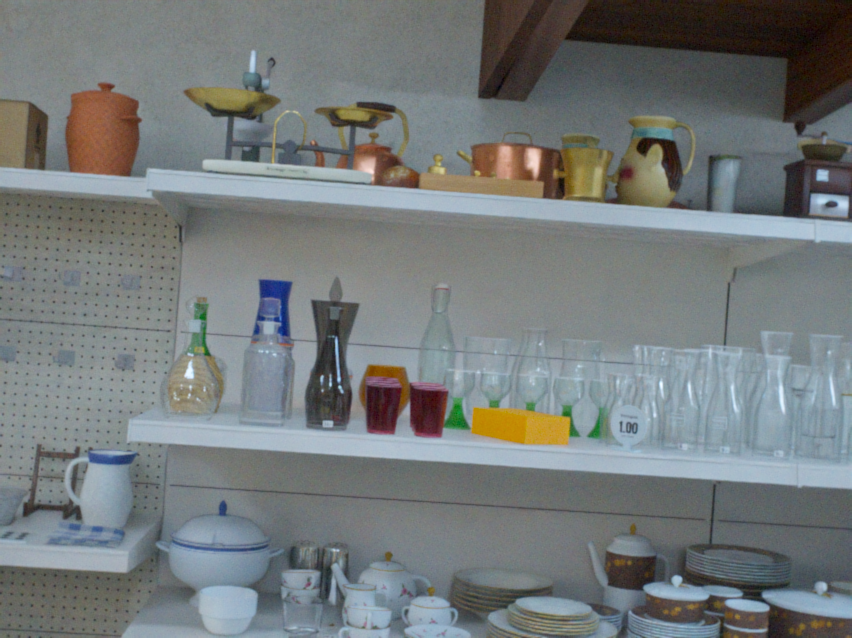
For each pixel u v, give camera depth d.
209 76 3.119
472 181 2.549
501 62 2.701
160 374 3.064
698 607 2.623
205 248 3.068
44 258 3.049
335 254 3.083
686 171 2.657
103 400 3.057
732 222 2.551
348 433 2.527
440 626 2.684
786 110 3.171
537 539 3.111
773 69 3.189
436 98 3.147
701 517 3.131
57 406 3.052
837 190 2.603
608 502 3.119
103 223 3.055
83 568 2.596
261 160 3.126
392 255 3.090
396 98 3.142
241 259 3.072
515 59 2.772
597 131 3.167
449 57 3.148
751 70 3.186
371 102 2.910
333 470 3.085
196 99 2.576
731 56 3.183
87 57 3.104
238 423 2.572
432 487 3.097
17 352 3.047
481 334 3.102
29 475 3.050
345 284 3.085
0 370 3.045
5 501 2.763
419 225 3.093
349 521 3.088
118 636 3.062
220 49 3.120
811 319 3.142
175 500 3.067
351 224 3.085
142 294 3.061
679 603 2.610
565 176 2.608
